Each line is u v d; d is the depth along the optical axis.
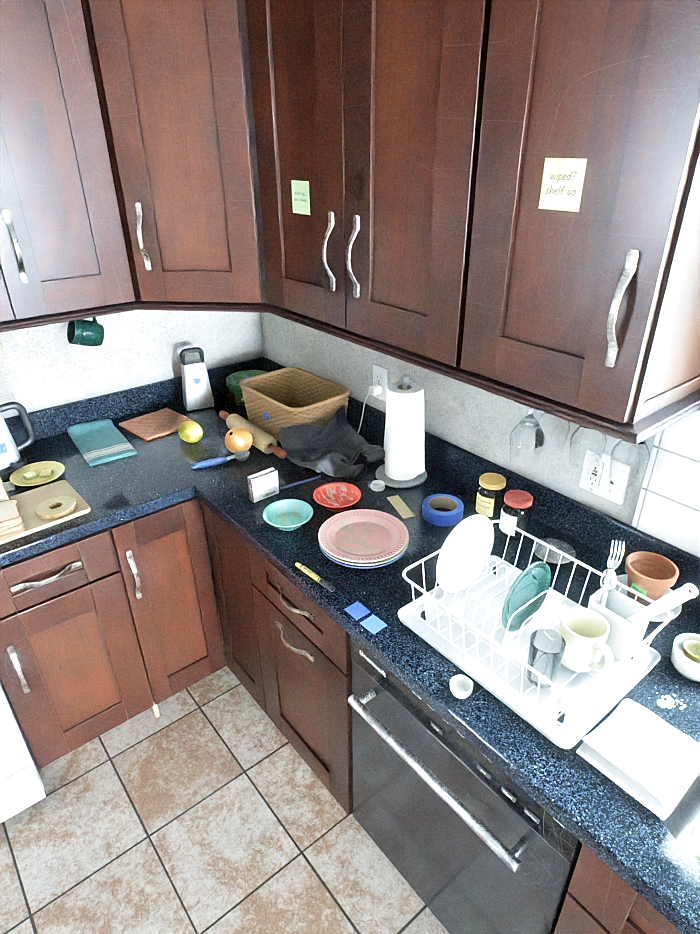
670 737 0.997
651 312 0.913
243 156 1.582
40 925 1.579
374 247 1.353
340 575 1.418
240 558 1.753
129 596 1.829
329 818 1.824
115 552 1.764
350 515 1.583
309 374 2.189
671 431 1.265
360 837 1.773
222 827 1.802
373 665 1.322
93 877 1.681
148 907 1.614
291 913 1.600
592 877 0.960
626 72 0.841
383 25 1.141
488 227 1.088
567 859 1.000
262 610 1.746
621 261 0.919
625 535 1.418
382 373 1.957
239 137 1.561
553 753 1.003
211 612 2.070
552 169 0.968
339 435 2.048
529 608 1.221
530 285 1.069
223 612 2.045
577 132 0.920
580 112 0.907
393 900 1.626
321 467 1.845
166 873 1.691
